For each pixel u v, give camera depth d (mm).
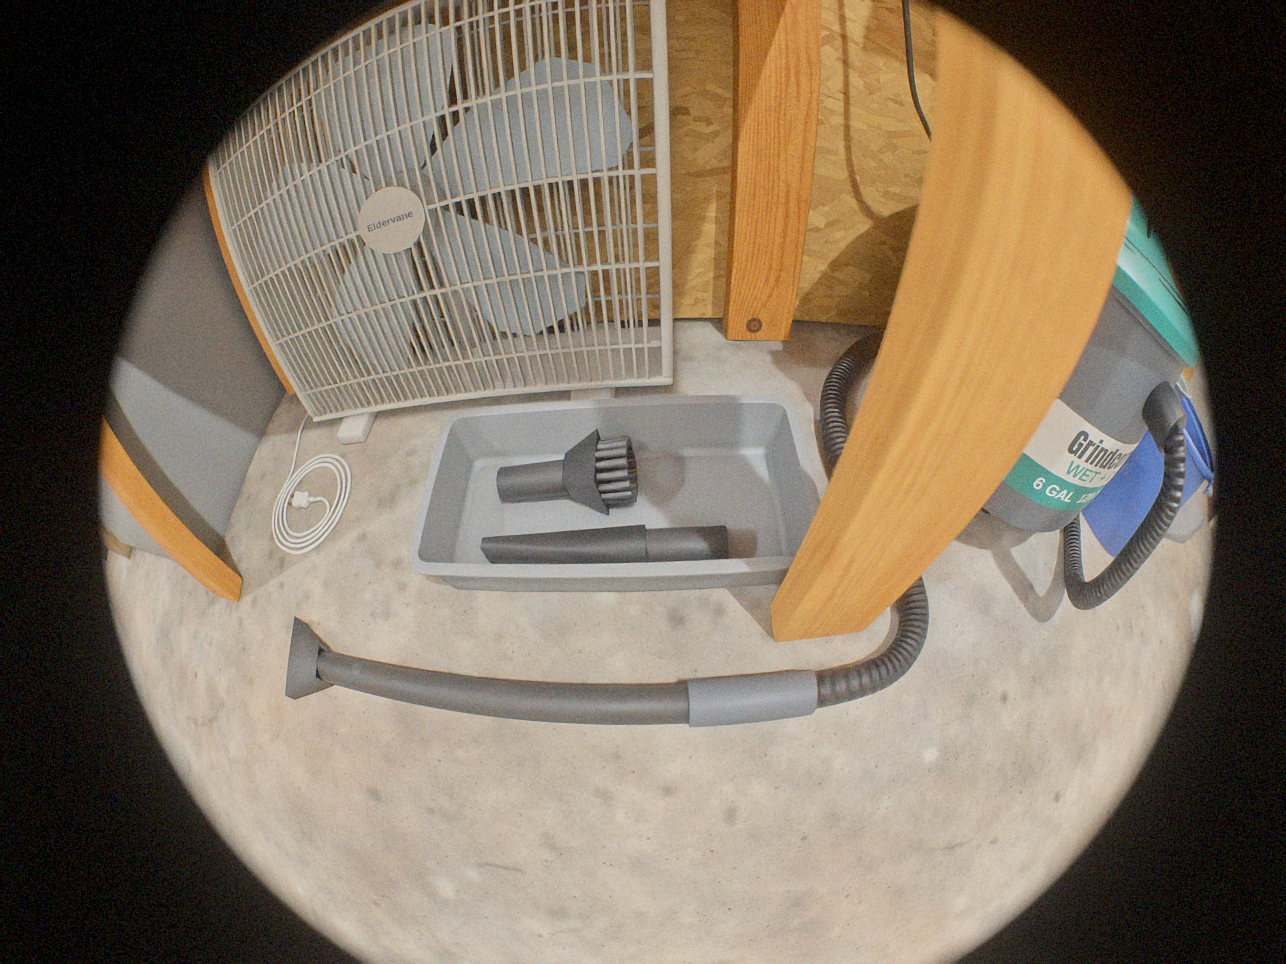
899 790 299
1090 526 426
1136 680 274
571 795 319
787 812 303
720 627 405
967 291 108
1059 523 327
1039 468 287
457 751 336
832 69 297
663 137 292
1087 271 84
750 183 422
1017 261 93
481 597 423
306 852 223
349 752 318
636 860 283
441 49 179
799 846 281
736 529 456
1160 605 323
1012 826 234
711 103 363
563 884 265
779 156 388
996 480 194
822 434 503
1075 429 236
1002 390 142
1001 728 311
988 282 103
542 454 507
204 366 382
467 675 379
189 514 367
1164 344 118
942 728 327
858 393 563
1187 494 216
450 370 557
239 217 236
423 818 291
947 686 351
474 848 279
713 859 281
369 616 407
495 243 397
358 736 331
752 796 315
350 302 392
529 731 352
